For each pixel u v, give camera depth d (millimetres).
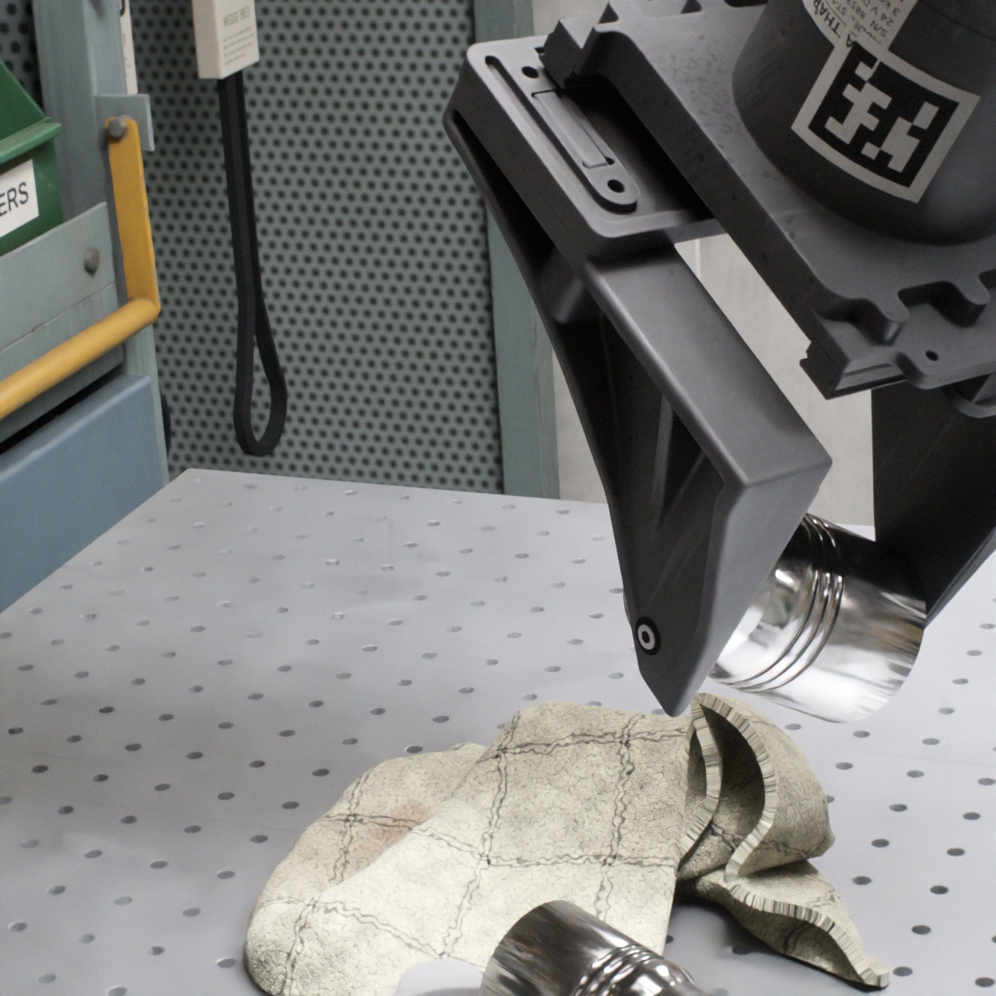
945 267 451
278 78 1999
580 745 836
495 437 2043
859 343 438
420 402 2056
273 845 887
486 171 479
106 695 1006
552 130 466
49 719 989
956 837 862
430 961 691
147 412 1396
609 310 453
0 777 945
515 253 478
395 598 1077
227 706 991
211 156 2046
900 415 527
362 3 1950
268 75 2002
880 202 446
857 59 431
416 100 1963
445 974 685
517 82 472
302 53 1984
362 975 778
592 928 627
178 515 1178
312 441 2106
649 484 485
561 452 2065
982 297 449
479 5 1900
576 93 479
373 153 1993
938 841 861
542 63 476
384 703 985
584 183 462
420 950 786
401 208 2001
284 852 882
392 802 863
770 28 451
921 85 428
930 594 528
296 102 2001
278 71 1997
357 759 943
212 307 2096
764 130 453
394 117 1975
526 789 838
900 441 528
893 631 515
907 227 450
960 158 438
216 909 848
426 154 1976
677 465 467
